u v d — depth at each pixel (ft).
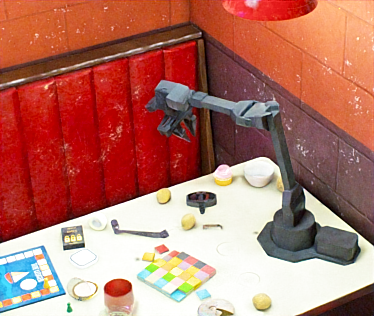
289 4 7.425
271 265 8.588
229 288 8.328
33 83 9.980
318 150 9.282
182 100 8.570
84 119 10.438
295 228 8.623
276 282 8.376
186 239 8.975
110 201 11.219
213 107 8.505
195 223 9.196
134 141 10.995
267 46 9.606
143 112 10.809
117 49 10.471
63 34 10.337
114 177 11.051
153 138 11.053
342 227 9.054
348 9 8.136
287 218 8.614
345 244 8.535
